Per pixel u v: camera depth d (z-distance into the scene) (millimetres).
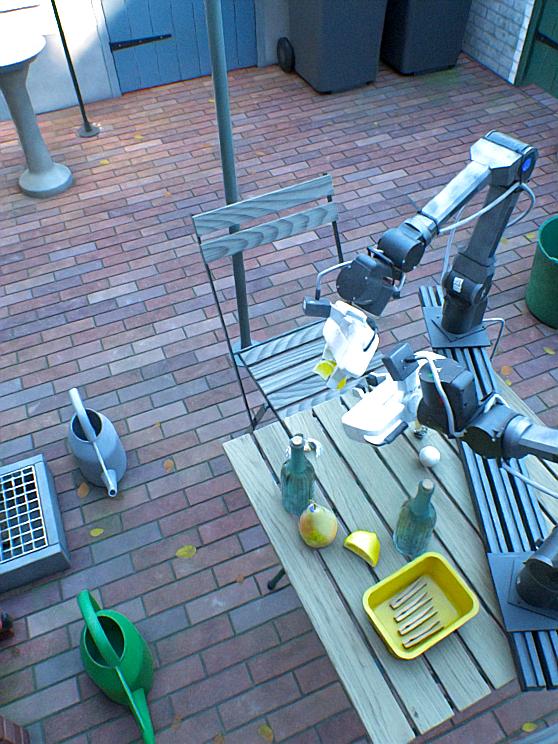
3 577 1683
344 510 1115
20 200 3036
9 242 2809
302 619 1674
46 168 3008
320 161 3184
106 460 1867
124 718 1527
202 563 1785
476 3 3757
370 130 3378
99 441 1847
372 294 966
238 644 1636
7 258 2732
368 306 1007
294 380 1594
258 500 1134
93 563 1799
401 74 3821
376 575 1038
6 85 2660
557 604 934
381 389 968
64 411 2163
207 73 3835
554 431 769
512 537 1039
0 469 1883
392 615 987
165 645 1638
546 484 1137
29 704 1552
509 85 3689
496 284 2533
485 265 1196
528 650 922
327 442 1213
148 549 1819
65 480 1979
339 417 1251
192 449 2044
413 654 895
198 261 2682
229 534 1843
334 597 1013
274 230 1576
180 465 2006
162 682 1579
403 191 2987
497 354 2284
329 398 1552
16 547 1718
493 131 1059
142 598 1727
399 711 900
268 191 3018
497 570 997
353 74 3616
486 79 3748
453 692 914
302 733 1496
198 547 1820
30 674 1599
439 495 1129
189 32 3620
